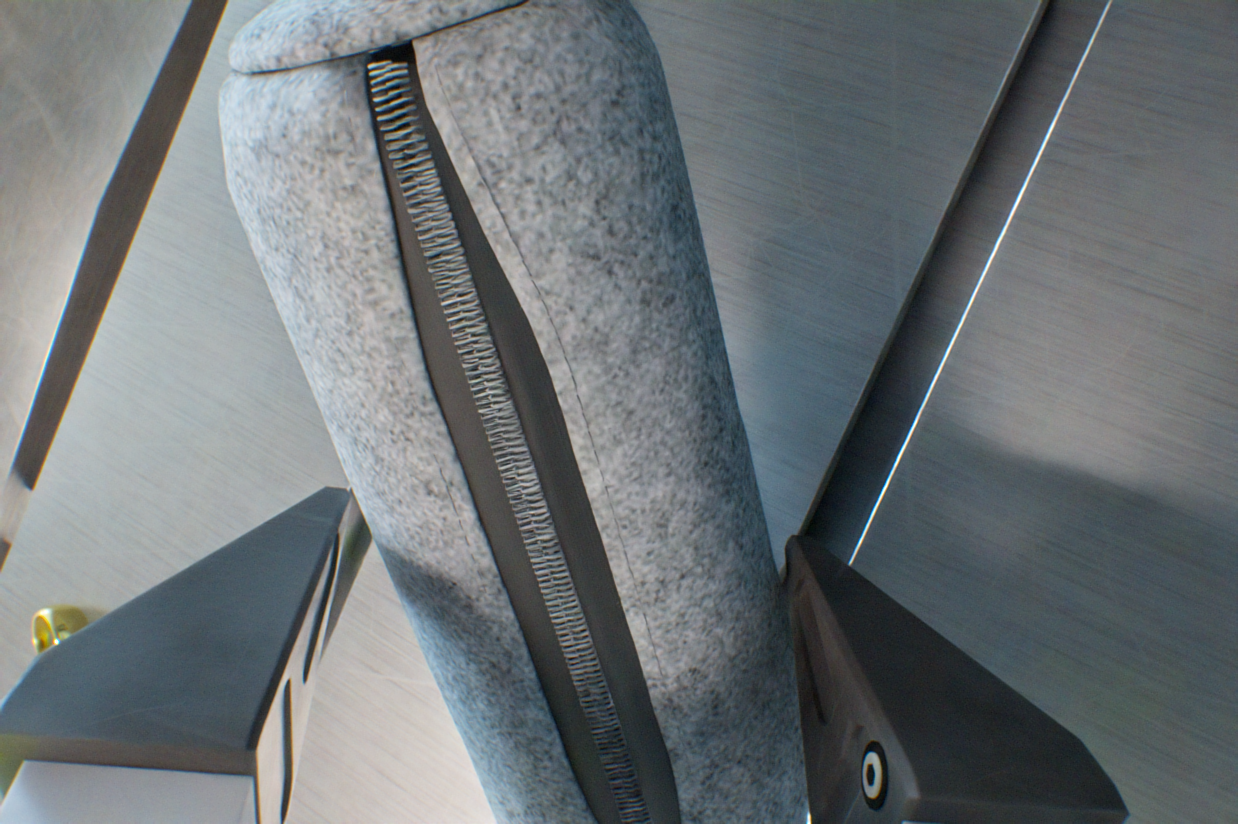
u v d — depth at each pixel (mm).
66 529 345
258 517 316
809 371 256
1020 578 233
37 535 350
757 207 265
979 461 239
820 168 260
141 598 126
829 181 259
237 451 321
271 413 318
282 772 130
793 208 261
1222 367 222
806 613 159
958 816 116
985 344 241
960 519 239
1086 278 234
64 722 104
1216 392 222
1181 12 232
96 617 337
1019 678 231
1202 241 226
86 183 723
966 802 115
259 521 315
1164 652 221
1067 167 238
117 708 107
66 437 349
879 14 258
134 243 346
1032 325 237
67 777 104
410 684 290
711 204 270
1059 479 232
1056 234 237
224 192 333
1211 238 225
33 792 102
